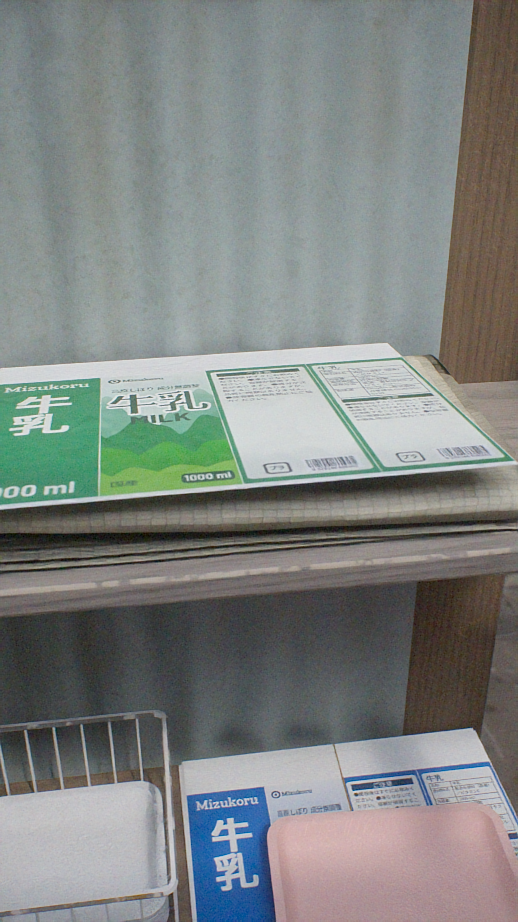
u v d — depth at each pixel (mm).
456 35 567
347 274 633
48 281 619
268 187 595
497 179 610
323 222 624
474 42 567
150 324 641
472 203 616
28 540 464
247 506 454
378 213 620
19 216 594
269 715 818
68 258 602
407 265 648
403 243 641
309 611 786
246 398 548
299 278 641
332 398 545
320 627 789
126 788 743
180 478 439
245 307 640
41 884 684
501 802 773
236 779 797
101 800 740
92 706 805
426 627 790
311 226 627
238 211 611
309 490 465
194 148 583
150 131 574
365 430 493
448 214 620
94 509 443
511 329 665
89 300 614
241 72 567
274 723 825
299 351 642
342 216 616
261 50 556
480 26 563
